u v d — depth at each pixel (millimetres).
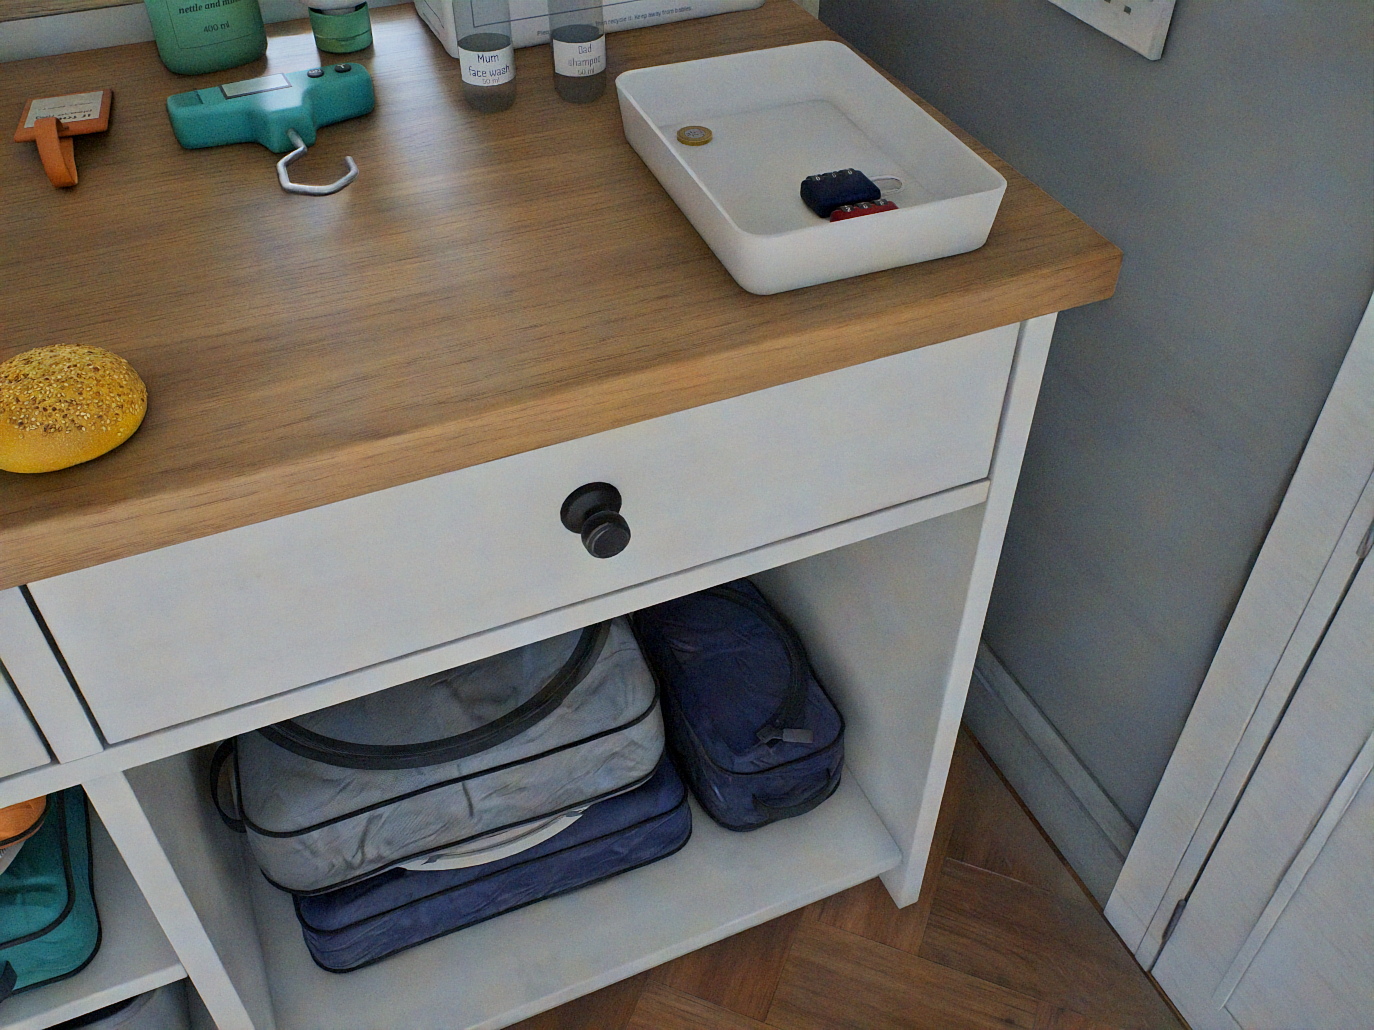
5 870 795
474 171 767
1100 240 709
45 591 590
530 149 789
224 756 1044
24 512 536
